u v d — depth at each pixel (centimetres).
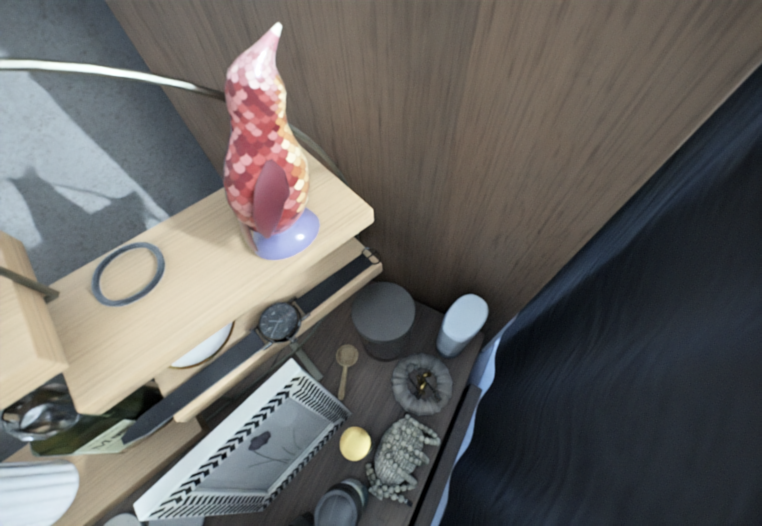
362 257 30.6
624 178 18.1
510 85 17.1
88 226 47.7
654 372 22.9
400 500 33.5
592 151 17.7
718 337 19.2
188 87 14.2
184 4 23.6
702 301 22.7
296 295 29.2
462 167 23.1
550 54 15.1
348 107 23.8
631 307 31.5
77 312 19.6
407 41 17.9
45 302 16.4
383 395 39.9
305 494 35.1
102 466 27.4
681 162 36.3
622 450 23.7
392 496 33.5
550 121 17.6
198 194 62.2
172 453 27.7
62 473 25.8
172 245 21.8
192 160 58.1
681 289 25.5
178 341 18.5
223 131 35.4
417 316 44.8
